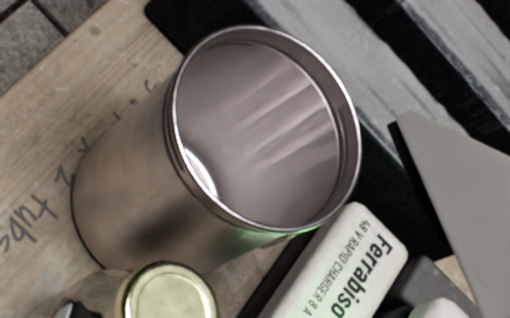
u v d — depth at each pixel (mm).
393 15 627
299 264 563
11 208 520
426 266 586
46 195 534
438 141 154
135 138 468
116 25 587
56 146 544
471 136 666
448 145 151
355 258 567
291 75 503
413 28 626
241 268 594
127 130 482
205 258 495
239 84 523
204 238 468
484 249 118
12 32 1227
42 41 1249
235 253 491
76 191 533
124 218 491
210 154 587
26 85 543
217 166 589
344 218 573
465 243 122
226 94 534
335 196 480
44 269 522
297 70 498
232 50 487
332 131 502
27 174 530
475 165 140
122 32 588
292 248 598
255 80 516
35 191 530
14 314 506
